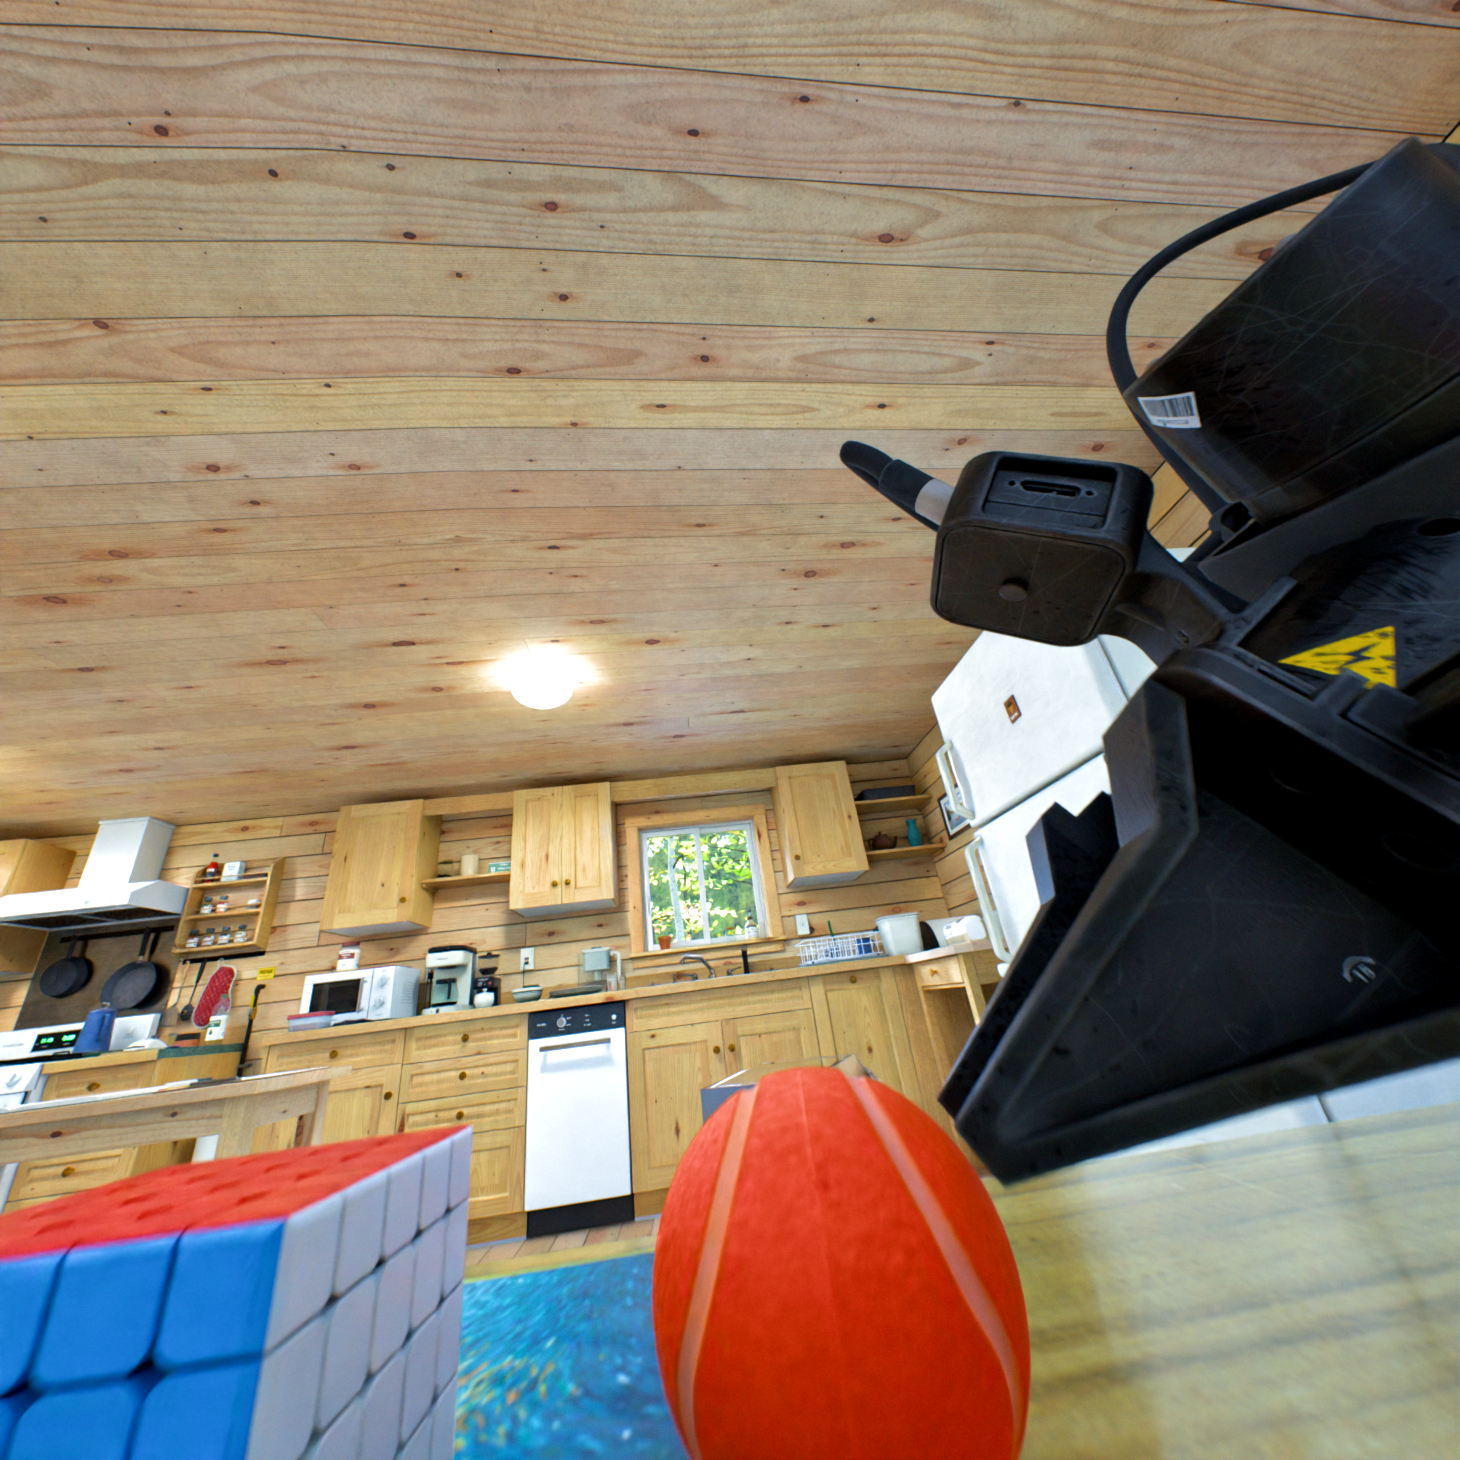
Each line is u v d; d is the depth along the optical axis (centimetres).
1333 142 119.8
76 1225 7.7
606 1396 13.9
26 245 110.1
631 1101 271.2
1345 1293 14.3
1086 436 179.9
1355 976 8.9
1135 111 111.6
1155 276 139.7
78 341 125.2
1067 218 126.4
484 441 157.5
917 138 111.4
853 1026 290.1
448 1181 11.0
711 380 149.7
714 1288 9.0
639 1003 289.6
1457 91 114.7
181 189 105.7
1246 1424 10.9
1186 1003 9.4
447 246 117.9
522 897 333.6
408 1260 9.4
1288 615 12.5
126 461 150.6
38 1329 6.5
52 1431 6.1
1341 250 11.7
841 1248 8.7
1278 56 107.0
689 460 170.6
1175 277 140.4
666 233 120.3
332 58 93.9
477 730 305.1
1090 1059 9.6
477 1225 253.5
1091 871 15.1
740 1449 8.1
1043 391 163.9
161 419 142.1
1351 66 109.5
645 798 367.1
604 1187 255.6
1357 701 8.1
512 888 335.4
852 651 278.2
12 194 103.7
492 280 124.1
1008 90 106.8
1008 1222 20.8
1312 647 11.5
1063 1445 10.9
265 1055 271.6
